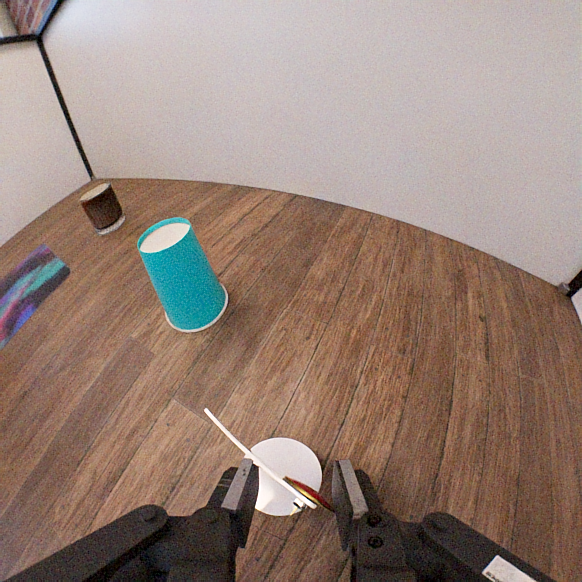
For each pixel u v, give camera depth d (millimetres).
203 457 173
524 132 194
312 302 293
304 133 376
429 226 397
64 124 558
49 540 85
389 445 178
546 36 97
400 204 397
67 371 215
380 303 290
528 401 179
